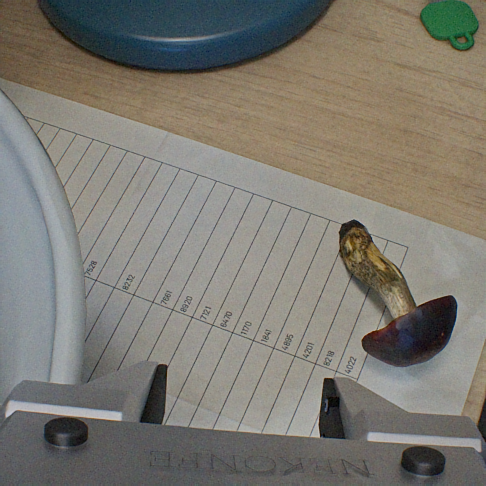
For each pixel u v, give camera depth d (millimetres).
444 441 135
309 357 325
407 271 343
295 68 395
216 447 122
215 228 353
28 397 138
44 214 194
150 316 334
